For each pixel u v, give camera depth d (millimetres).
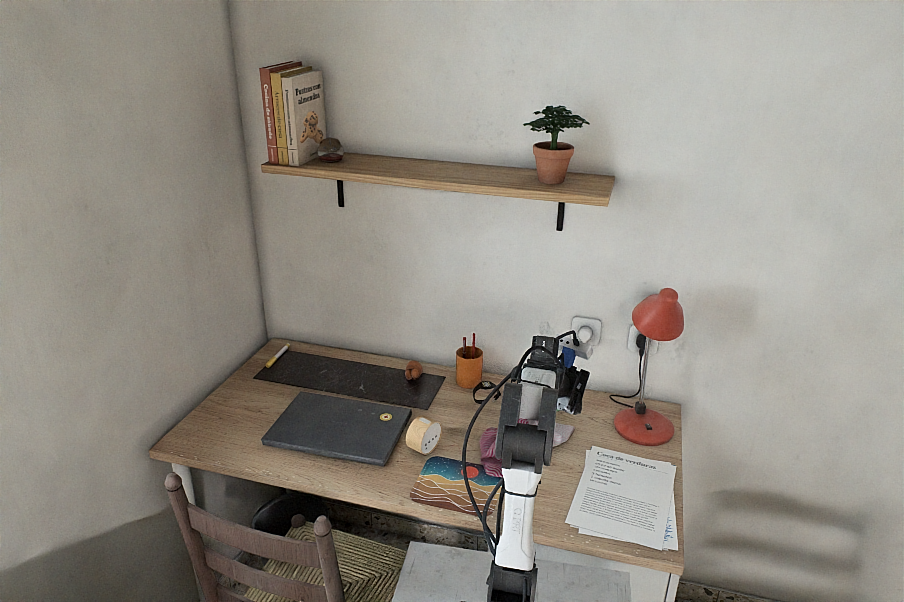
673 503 1578
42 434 1433
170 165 1705
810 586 2101
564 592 1320
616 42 1617
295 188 2020
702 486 2059
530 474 1116
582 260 1866
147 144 1617
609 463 1702
